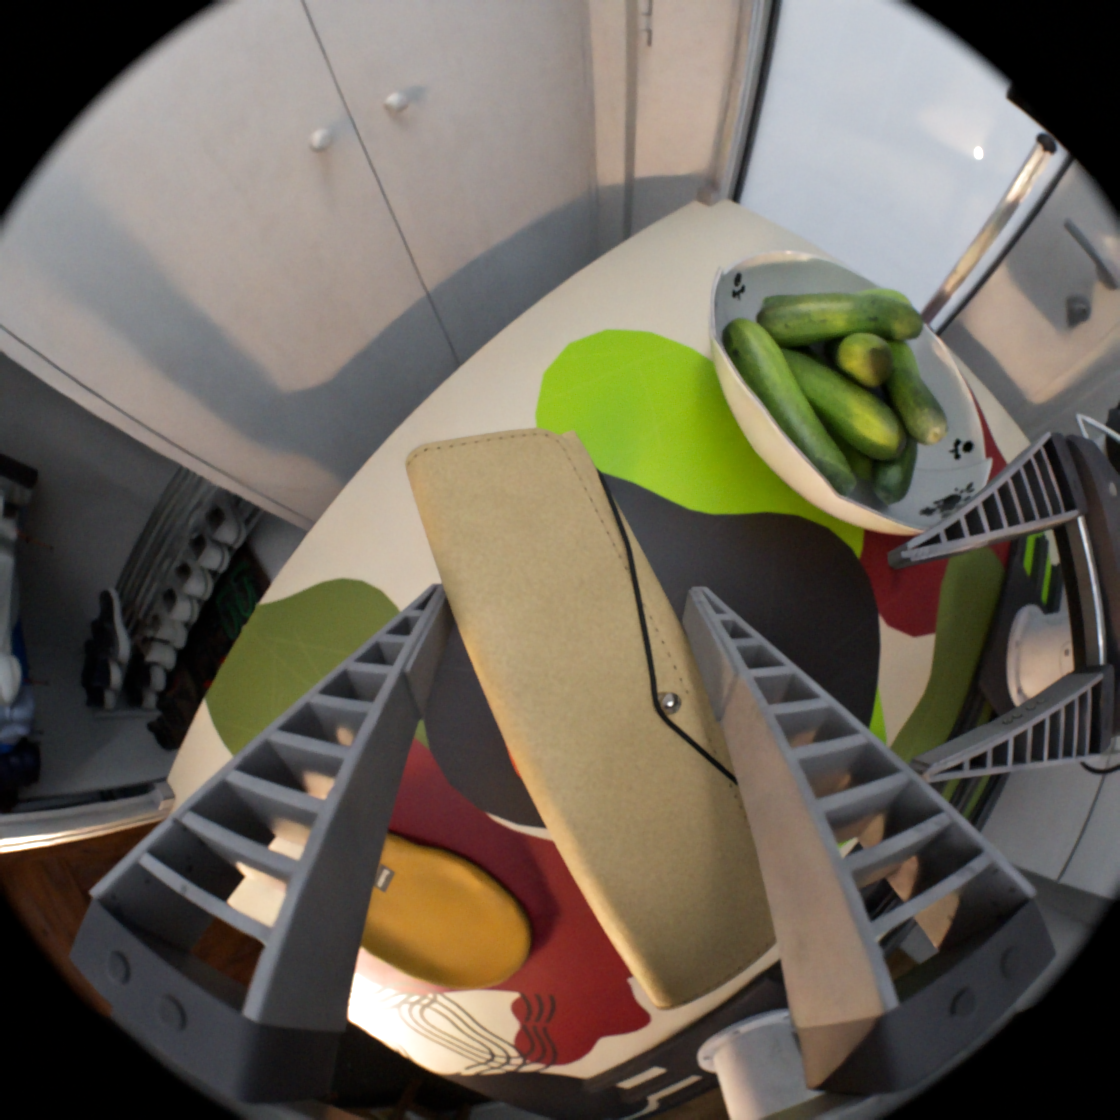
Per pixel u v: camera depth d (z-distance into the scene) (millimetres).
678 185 628
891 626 292
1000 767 54
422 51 224
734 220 431
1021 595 253
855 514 217
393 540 345
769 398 268
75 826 125
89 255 128
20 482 247
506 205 630
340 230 432
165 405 379
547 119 482
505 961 237
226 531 865
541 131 504
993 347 375
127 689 772
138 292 231
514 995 232
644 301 390
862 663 288
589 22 272
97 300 180
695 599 95
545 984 235
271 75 131
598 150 626
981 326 370
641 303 390
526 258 804
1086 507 53
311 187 332
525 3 194
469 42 243
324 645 327
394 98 268
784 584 311
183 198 192
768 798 50
